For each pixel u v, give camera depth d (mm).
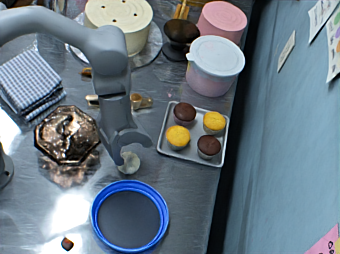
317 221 641
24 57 973
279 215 824
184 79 1232
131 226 923
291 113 951
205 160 1104
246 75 1792
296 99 945
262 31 1736
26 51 983
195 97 1210
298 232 702
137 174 1006
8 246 785
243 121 1525
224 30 1267
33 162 909
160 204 973
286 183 841
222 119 1143
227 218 1300
